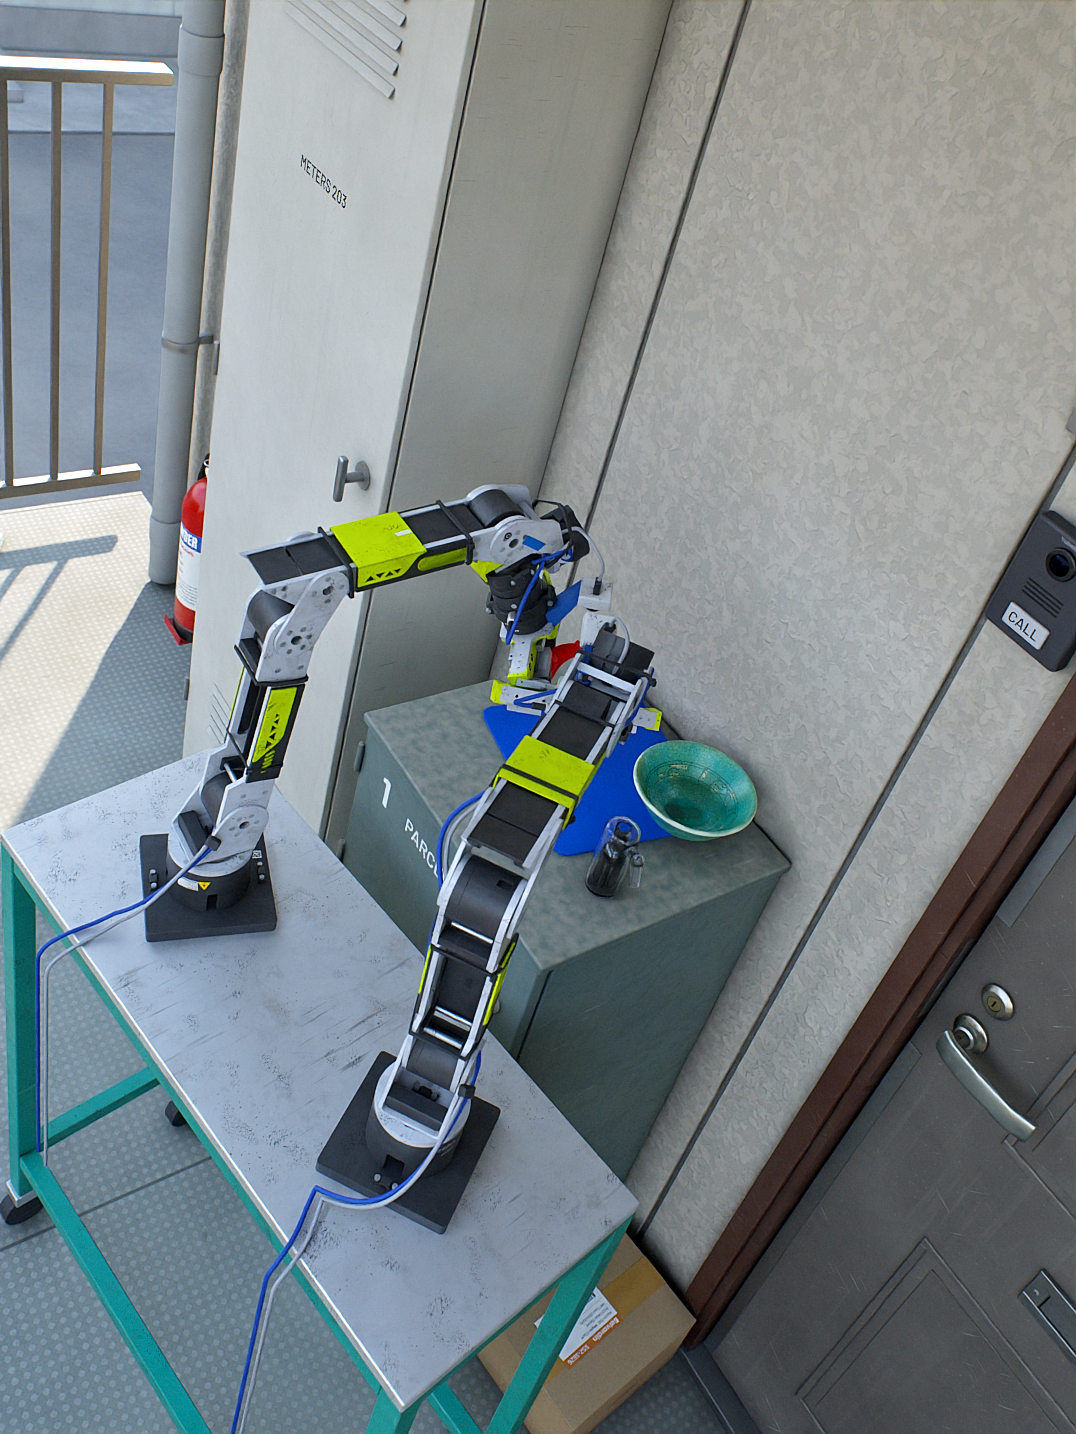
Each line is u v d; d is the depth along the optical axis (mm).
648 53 1591
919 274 1353
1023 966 1444
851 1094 1669
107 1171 2124
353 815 1804
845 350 1452
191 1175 2151
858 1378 1807
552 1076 1683
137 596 3213
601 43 1545
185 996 1409
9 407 3100
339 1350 1999
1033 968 1433
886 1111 1664
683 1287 2081
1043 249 1235
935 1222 1630
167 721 2916
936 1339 1666
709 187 1575
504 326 1739
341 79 1685
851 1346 1809
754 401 1582
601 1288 2036
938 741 1450
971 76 1262
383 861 1752
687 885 1600
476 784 1647
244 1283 2041
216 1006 1409
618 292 1749
